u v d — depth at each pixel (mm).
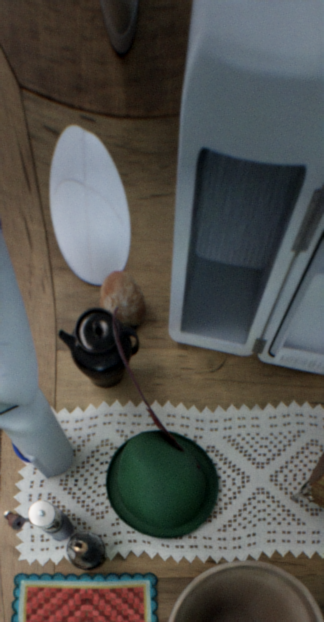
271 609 658
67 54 748
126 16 735
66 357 729
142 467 586
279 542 703
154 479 598
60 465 678
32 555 703
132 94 747
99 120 747
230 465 715
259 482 710
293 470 711
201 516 702
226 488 711
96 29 749
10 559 705
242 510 707
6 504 711
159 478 598
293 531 704
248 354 710
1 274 363
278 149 494
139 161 745
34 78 747
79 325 614
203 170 579
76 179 707
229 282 702
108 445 718
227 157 625
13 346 387
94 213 707
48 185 744
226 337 696
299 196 513
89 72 747
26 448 584
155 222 742
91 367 633
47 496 710
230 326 697
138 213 743
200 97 486
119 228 722
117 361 633
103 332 614
